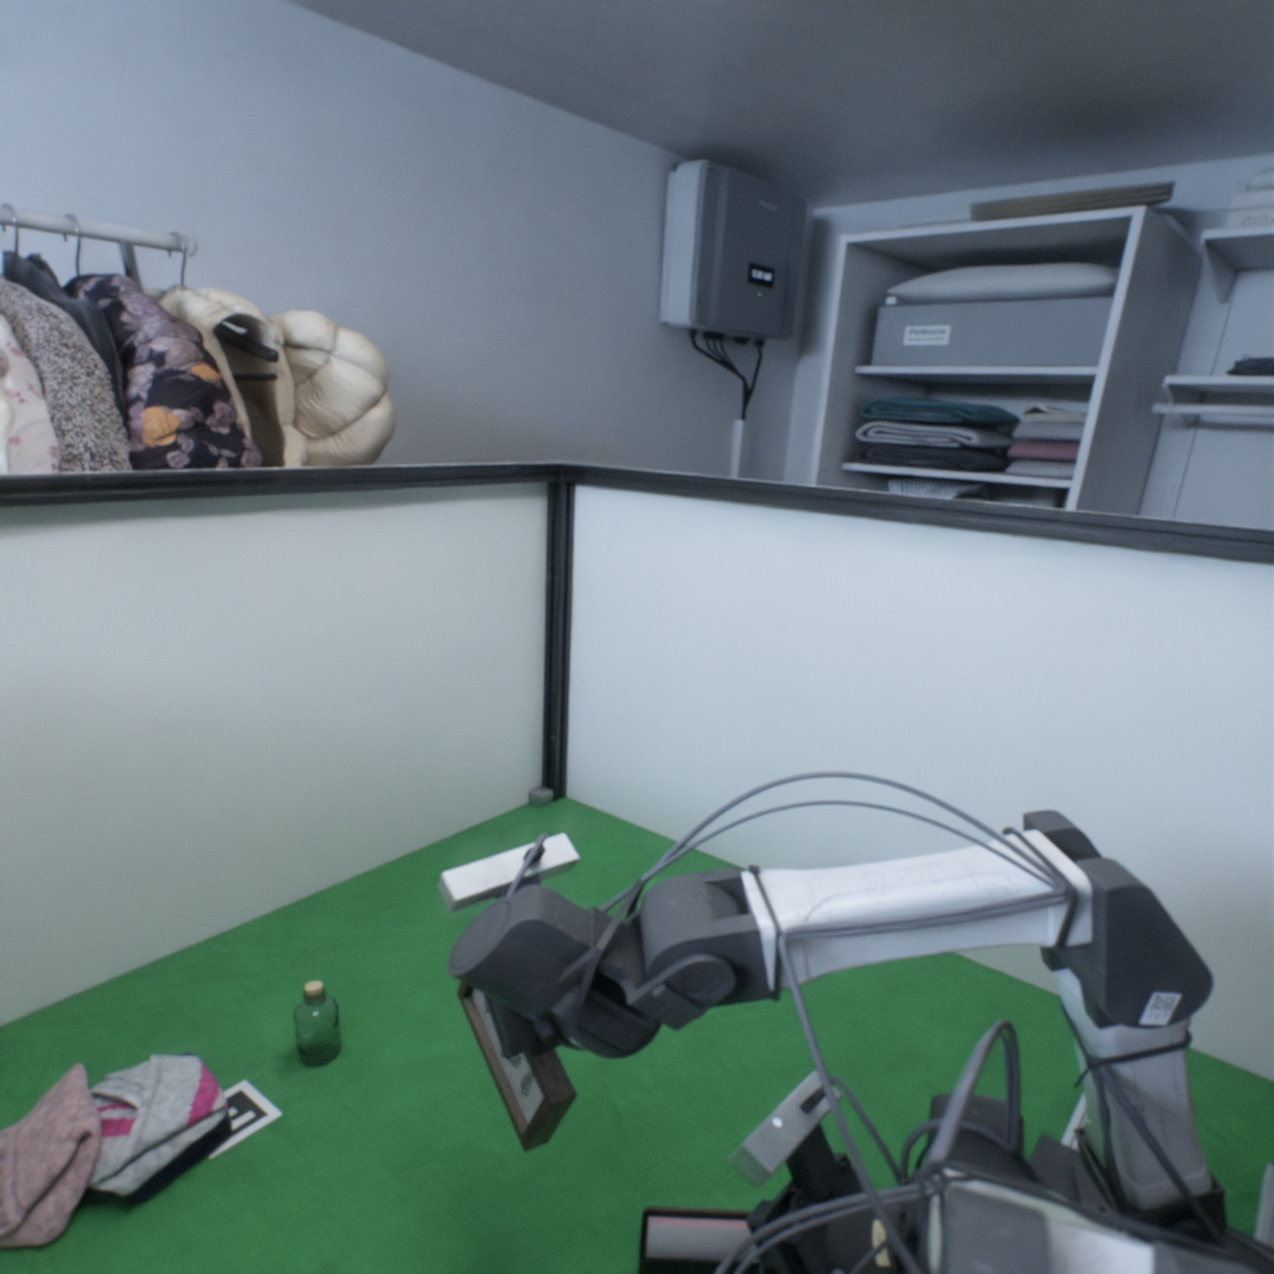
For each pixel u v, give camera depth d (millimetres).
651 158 2092
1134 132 1844
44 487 757
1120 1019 485
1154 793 878
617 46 1525
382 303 1677
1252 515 2119
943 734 1003
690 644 1201
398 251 1672
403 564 1099
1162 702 854
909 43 1461
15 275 991
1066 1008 558
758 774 1183
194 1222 675
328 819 1115
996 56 1497
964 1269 264
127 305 940
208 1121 719
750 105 1785
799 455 2870
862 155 2088
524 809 1390
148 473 817
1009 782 969
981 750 980
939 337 2036
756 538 1094
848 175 2263
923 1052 893
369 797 1157
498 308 1880
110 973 945
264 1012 907
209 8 1333
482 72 1672
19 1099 783
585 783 1405
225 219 1430
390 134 1598
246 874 1043
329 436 1206
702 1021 923
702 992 462
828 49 1499
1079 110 1731
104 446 869
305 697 1041
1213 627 812
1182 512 2211
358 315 1647
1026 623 916
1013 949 1015
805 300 2729
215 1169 721
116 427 908
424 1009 922
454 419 1874
